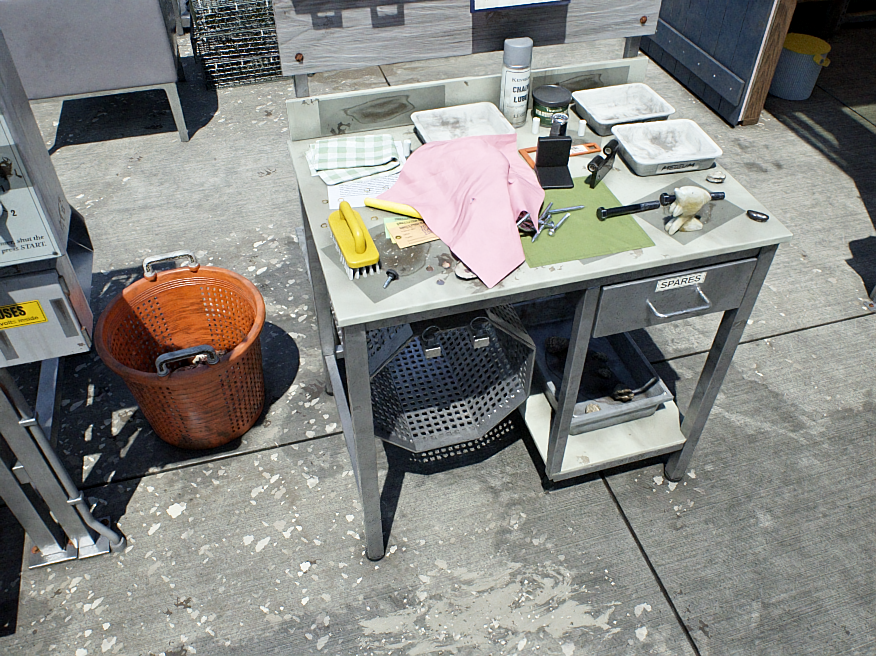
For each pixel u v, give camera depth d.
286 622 1.744
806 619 1.752
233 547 1.887
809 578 1.830
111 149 3.328
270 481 2.035
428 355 1.490
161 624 1.736
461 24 1.611
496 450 2.118
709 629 1.736
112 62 3.034
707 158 1.586
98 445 2.119
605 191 1.548
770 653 1.693
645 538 1.913
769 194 3.094
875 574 1.836
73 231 1.880
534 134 1.722
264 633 1.724
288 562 1.858
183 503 1.981
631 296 1.453
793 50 3.576
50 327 1.268
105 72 3.054
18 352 1.283
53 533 1.812
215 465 2.072
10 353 1.280
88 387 2.281
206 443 2.085
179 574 1.831
